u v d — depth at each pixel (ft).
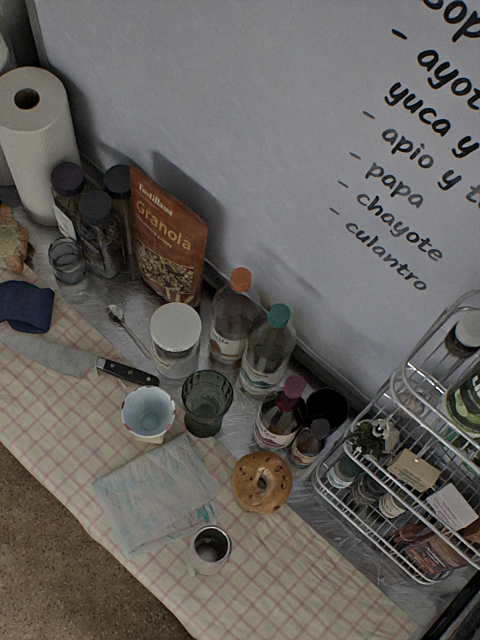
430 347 3.262
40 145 3.921
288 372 4.425
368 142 2.577
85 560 7.010
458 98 2.154
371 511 4.193
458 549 3.214
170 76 3.192
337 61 2.400
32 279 4.580
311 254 3.425
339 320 3.699
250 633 3.998
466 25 1.957
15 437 4.280
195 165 3.612
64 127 3.943
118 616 6.868
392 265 3.012
